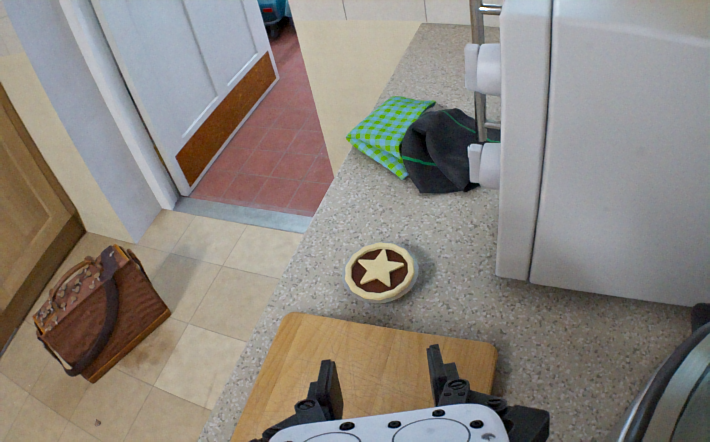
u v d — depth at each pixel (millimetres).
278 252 1768
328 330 435
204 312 1636
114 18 1489
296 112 2346
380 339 420
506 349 412
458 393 224
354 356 413
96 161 1658
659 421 190
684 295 374
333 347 422
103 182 1707
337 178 594
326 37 937
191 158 2029
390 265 466
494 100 652
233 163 2161
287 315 452
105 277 1384
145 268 1818
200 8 1897
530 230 389
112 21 1484
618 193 329
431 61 743
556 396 373
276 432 222
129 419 1384
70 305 1329
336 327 436
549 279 422
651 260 362
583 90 284
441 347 406
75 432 1362
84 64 1518
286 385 403
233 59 2202
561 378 383
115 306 1435
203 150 2096
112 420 1385
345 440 188
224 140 2226
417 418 198
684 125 270
